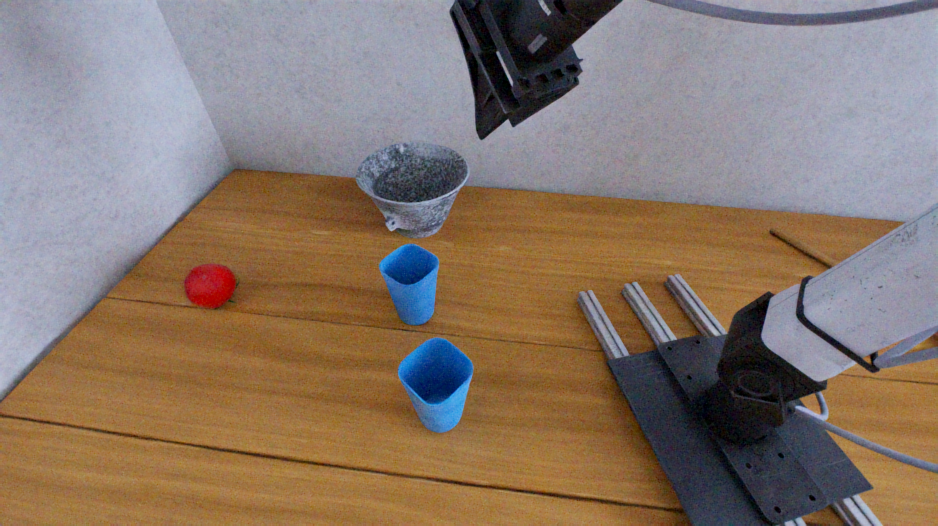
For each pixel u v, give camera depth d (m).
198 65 0.698
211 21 0.643
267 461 0.418
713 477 0.388
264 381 0.484
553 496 0.401
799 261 0.648
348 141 0.773
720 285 0.607
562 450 0.431
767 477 0.379
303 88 0.707
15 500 0.385
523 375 0.495
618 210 0.739
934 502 0.395
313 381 0.485
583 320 0.557
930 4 0.208
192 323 0.544
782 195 0.744
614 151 0.723
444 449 0.430
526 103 0.405
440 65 0.652
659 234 0.692
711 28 0.570
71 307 0.547
